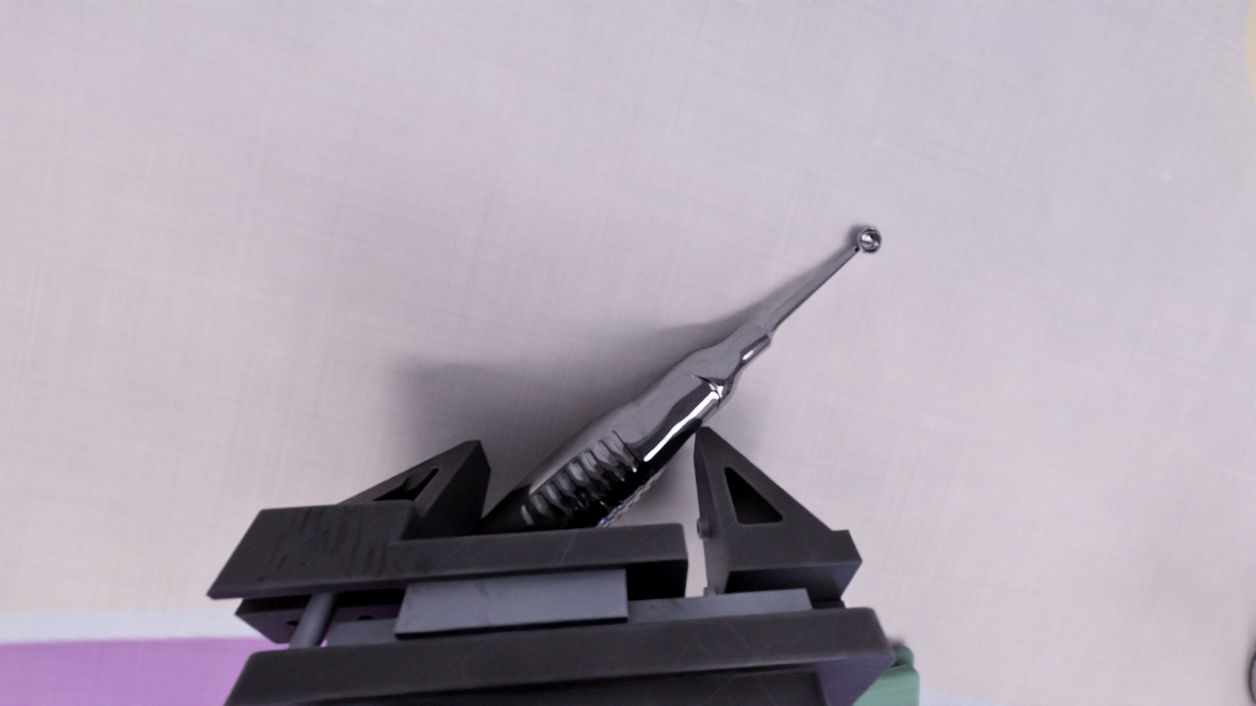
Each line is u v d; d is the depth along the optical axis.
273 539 0.087
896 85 0.157
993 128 0.164
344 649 0.072
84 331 0.130
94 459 0.134
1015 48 0.162
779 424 0.165
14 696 0.138
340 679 0.069
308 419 0.141
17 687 0.138
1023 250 0.172
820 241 0.159
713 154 0.150
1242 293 0.189
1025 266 0.173
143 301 0.131
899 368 0.170
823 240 0.159
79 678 0.140
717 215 0.153
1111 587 0.197
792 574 0.108
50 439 0.132
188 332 0.134
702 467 0.134
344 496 0.146
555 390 0.152
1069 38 0.164
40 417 0.131
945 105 0.160
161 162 0.128
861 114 0.156
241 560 0.084
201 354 0.135
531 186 0.143
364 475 0.146
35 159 0.123
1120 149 0.173
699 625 0.074
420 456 0.148
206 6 0.125
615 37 0.142
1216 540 0.203
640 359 0.155
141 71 0.125
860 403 0.169
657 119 0.146
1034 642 0.195
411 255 0.140
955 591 0.185
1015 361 0.177
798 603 0.084
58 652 0.138
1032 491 0.185
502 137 0.140
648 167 0.148
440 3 0.133
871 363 0.168
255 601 0.088
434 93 0.136
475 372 0.147
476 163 0.140
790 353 0.163
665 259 0.152
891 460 0.174
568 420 0.153
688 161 0.149
